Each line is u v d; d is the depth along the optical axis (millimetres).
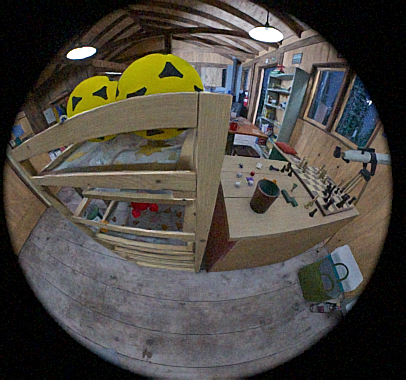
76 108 157
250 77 2742
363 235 469
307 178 454
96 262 818
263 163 545
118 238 419
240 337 463
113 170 158
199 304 685
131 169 159
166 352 377
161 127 105
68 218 283
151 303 660
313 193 380
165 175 147
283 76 1258
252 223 315
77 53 491
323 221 297
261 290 732
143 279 800
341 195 371
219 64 3390
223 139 113
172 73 136
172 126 104
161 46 2782
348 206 317
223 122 101
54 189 1353
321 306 408
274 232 290
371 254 338
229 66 3414
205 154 126
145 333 468
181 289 773
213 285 802
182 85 153
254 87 2716
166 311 627
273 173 489
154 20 1480
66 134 93
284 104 1528
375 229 359
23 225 654
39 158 984
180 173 146
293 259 890
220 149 121
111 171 157
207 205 188
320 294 455
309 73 880
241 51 2260
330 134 875
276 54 1336
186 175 147
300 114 1348
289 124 1534
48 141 93
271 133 2155
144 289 738
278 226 303
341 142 741
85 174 145
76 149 292
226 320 580
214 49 2138
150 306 641
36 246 681
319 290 471
